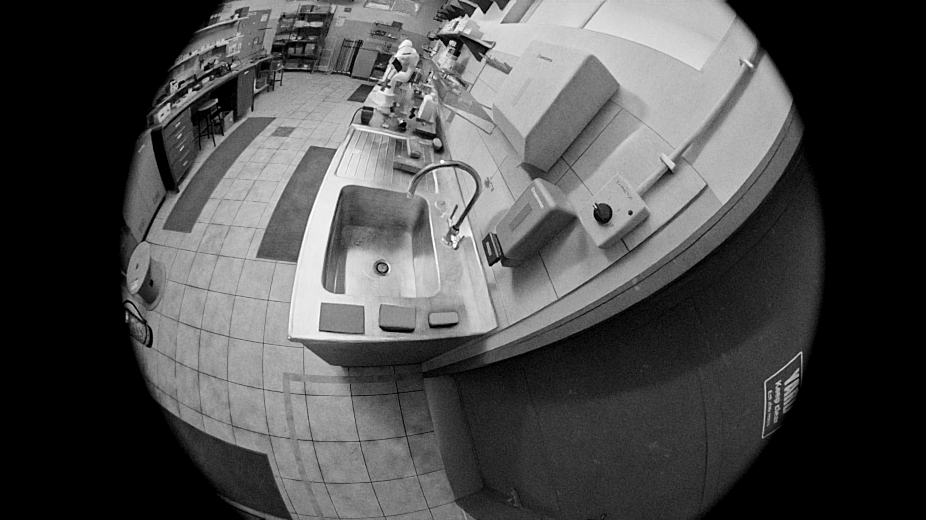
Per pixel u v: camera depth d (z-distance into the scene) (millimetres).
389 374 1158
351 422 854
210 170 943
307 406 770
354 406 927
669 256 256
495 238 553
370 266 889
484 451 937
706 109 161
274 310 965
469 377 1170
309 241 560
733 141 130
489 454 893
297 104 2188
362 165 878
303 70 3055
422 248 920
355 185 788
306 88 2581
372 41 3277
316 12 1705
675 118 226
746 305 187
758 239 168
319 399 839
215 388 404
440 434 1043
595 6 370
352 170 829
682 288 356
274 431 539
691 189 221
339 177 763
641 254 312
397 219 1014
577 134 423
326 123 2243
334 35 2712
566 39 430
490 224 742
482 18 1052
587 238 414
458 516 644
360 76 3698
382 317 527
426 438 993
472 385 1139
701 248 205
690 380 275
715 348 241
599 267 384
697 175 207
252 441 387
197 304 556
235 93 1008
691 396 254
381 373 1137
